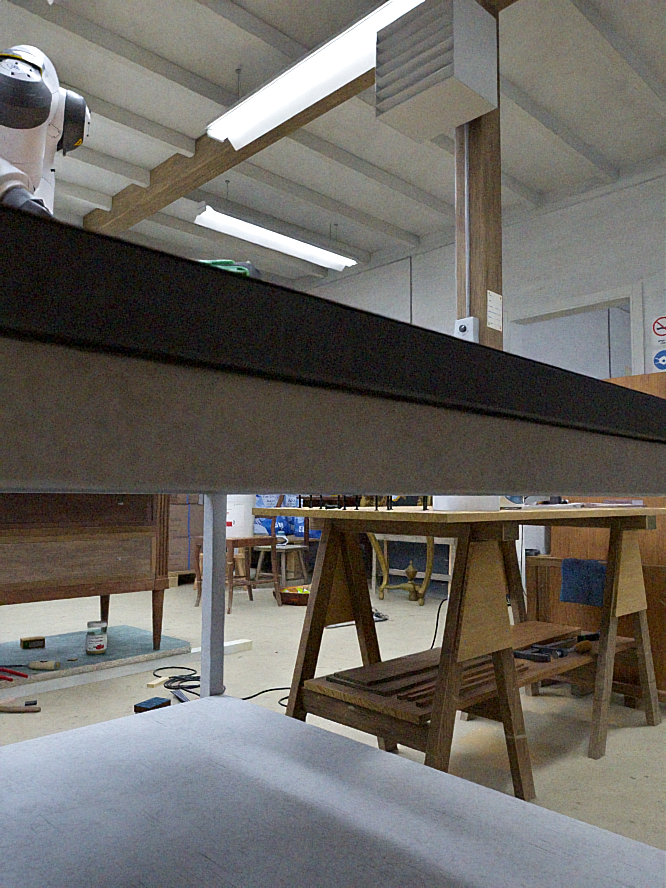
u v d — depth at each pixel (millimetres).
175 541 5415
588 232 4768
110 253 199
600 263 4691
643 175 4470
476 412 352
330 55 3014
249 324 234
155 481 217
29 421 190
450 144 4254
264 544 4359
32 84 918
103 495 2721
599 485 451
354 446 284
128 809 1064
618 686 2383
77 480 199
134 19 3212
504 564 2438
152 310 208
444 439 329
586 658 1957
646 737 2057
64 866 899
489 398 341
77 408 200
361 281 6369
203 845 957
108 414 207
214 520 1707
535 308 5019
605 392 441
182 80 3570
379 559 4854
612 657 1972
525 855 936
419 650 3209
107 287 198
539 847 957
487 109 2587
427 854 937
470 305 2712
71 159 4348
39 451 191
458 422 338
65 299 189
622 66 3379
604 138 4248
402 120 2668
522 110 3770
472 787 1155
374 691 1580
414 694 1546
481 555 1507
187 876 878
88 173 4764
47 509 2562
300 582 5701
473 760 1871
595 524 2120
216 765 1242
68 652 2816
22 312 180
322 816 1047
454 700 1427
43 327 184
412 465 310
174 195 4658
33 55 1059
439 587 4837
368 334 278
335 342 264
